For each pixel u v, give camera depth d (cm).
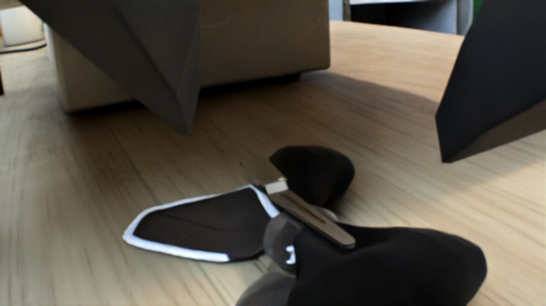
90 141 22.3
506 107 6.0
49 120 26.8
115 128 24.1
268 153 19.3
